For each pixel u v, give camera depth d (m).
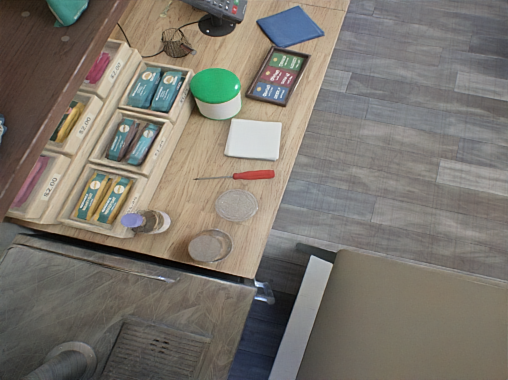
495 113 1.821
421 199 1.683
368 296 0.552
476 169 1.728
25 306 0.742
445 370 0.319
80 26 0.499
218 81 0.735
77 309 0.739
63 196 0.677
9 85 0.470
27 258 0.773
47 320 0.733
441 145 1.768
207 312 0.735
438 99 1.849
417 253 1.605
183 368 0.700
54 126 0.474
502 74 1.892
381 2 2.049
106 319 0.733
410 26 1.994
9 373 0.703
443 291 0.369
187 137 0.838
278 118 0.851
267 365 1.469
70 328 0.728
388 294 0.488
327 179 1.718
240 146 0.807
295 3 0.958
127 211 0.688
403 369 0.383
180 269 0.779
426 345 0.360
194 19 0.944
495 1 2.044
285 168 0.812
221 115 0.812
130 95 0.755
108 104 0.718
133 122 0.745
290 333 1.298
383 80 1.887
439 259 1.596
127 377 0.683
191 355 0.695
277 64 0.891
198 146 0.830
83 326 0.729
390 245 1.617
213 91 0.727
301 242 1.625
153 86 0.765
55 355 0.706
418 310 0.400
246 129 0.820
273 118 0.851
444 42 1.959
